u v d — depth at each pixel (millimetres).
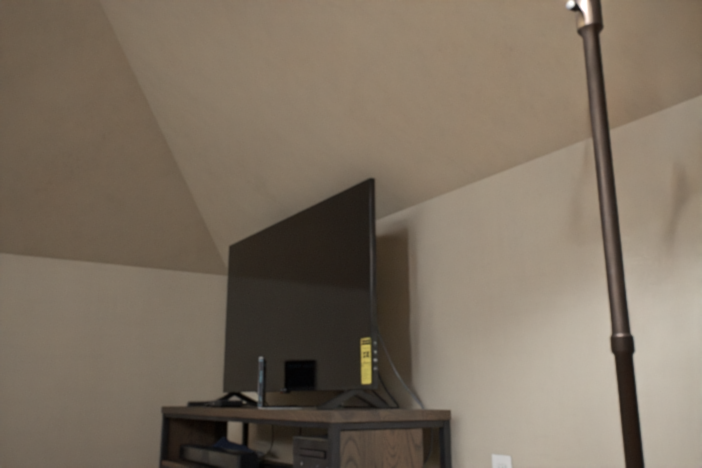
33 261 3044
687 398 1377
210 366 3401
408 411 1820
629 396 877
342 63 1981
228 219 3112
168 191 3089
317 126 2256
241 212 2991
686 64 1409
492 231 1925
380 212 2396
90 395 3059
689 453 1359
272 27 2042
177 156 2962
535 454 1690
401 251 2288
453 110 1864
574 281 1657
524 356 1762
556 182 1747
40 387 2953
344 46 1928
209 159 2821
